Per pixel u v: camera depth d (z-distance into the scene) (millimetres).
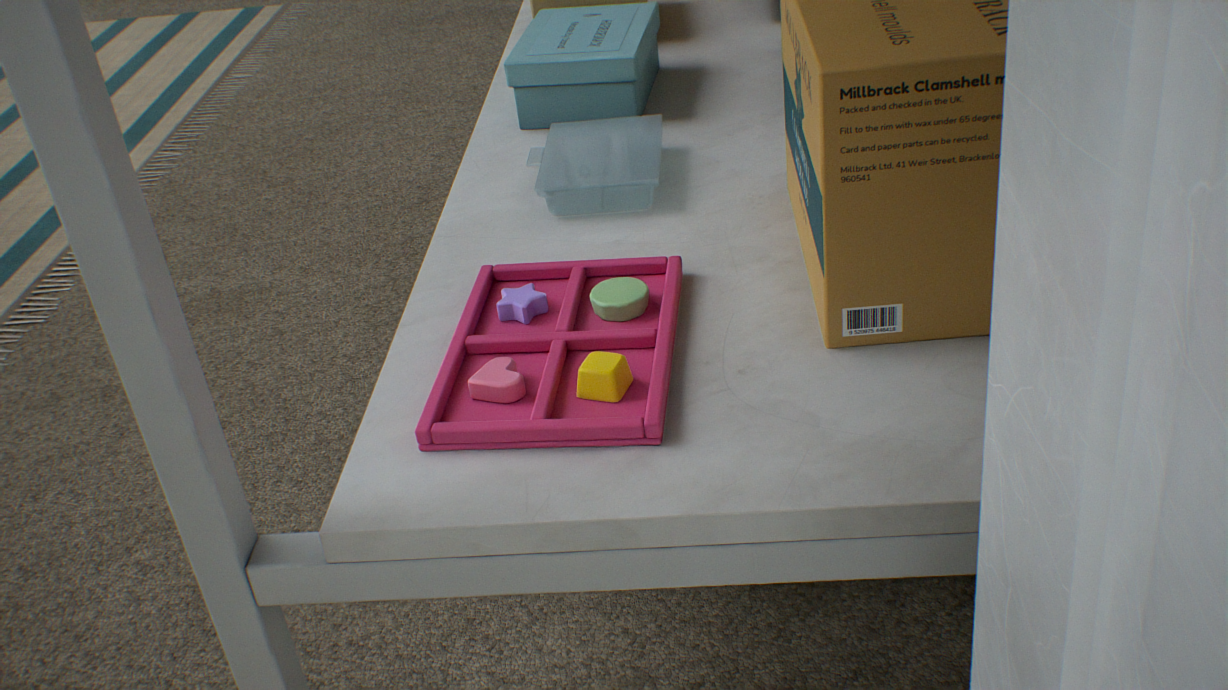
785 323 678
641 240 780
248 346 1098
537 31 984
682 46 1084
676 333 682
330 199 1351
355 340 1086
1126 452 295
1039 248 343
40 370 1104
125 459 969
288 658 631
